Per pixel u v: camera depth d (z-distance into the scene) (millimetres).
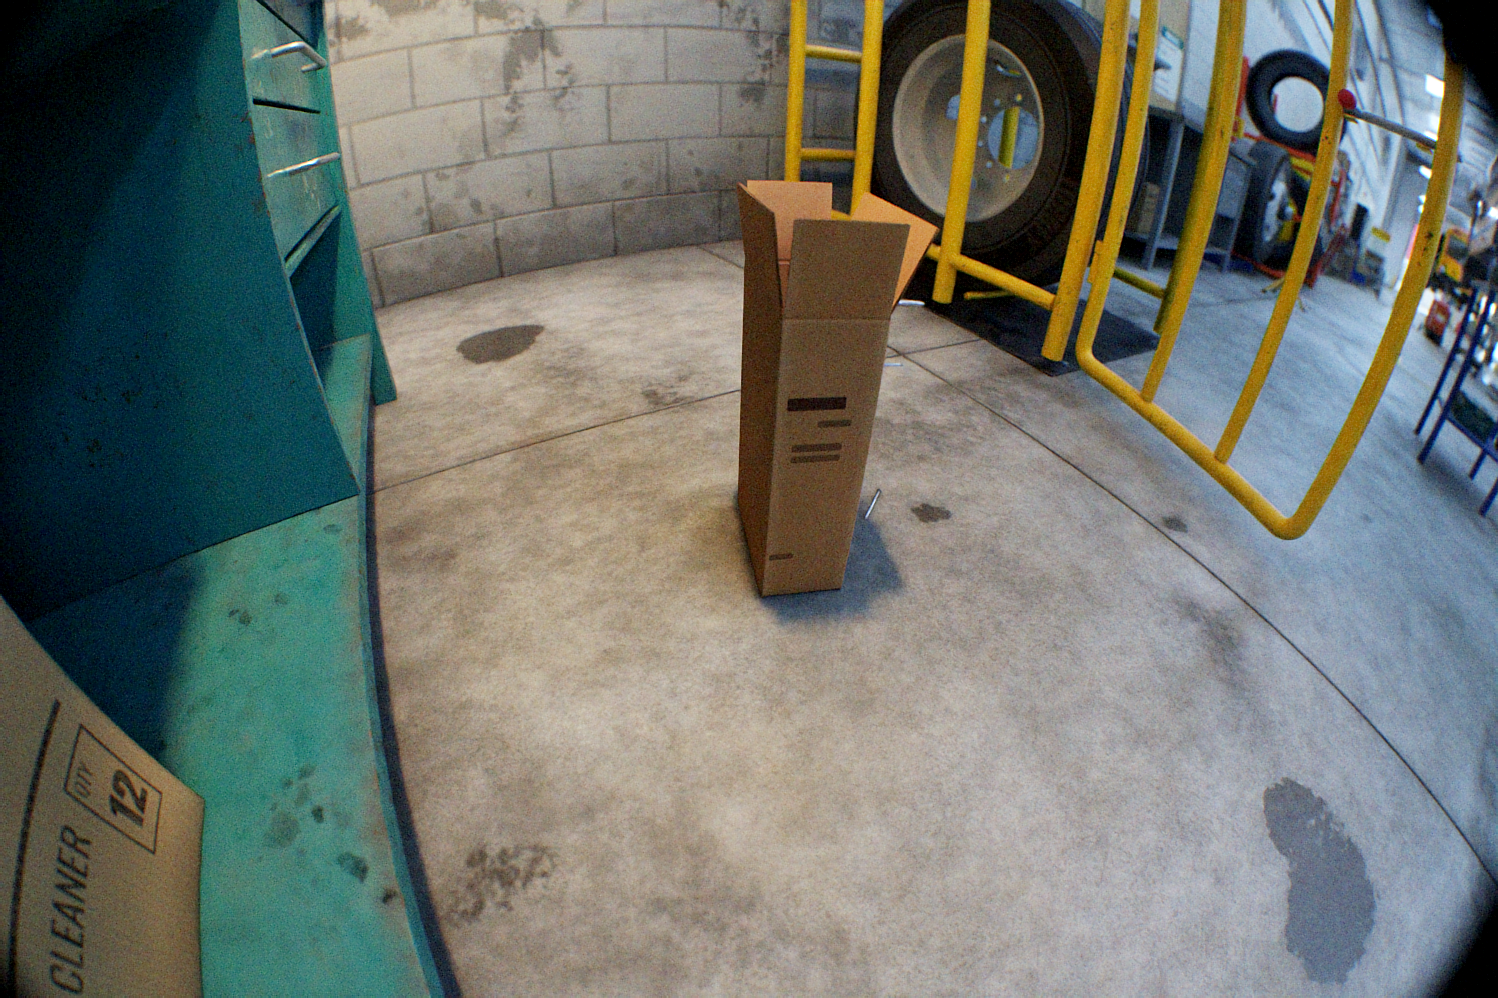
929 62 1418
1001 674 619
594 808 501
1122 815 466
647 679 620
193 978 189
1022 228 1367
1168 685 585
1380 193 9287
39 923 95
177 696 369
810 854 469
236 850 280
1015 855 451
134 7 152
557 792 511
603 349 1279
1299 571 727
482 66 1313
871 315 491
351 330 979
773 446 571
